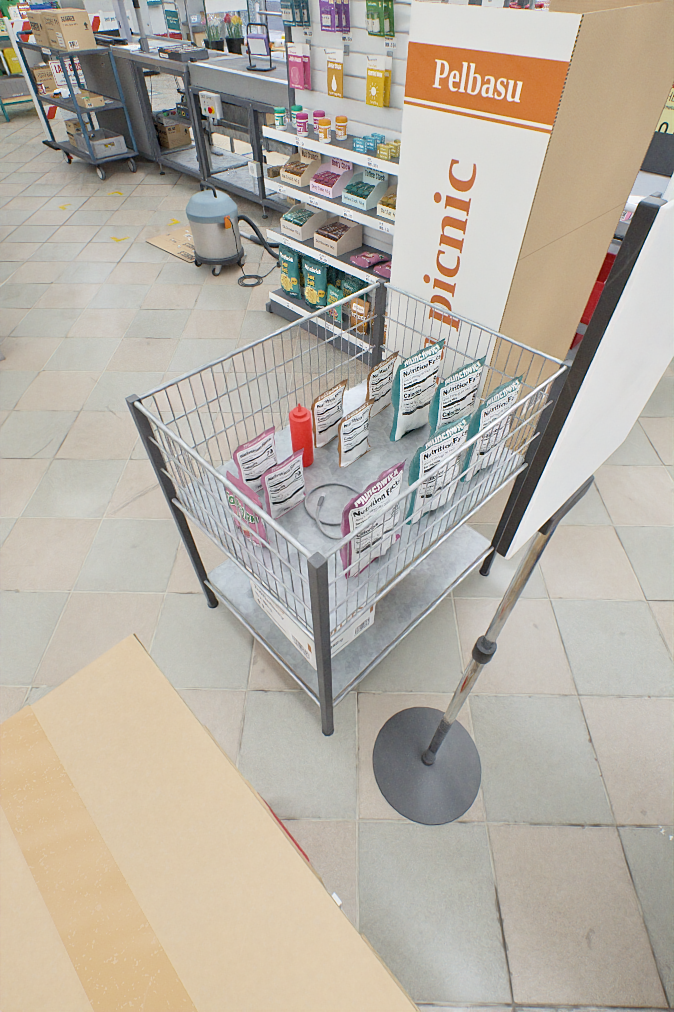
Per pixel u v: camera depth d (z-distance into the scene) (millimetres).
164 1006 318
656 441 2221
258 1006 318
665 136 1912
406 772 1328
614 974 1082
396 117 2045
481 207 1176
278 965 330
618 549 1831
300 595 1065
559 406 335
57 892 356
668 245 269
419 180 1253
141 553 1824
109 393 2463
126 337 2808
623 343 317
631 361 363
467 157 1137
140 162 4982
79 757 414
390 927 1135
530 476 387
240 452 1152
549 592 1712
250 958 333
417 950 1109
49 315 2972
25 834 379
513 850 1229
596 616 1651
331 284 2674
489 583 1736
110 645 1587
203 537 1872
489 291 1278
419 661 1550
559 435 348
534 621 1640
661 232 248
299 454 1139
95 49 4023
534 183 1064
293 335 2818
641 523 1912
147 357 2674
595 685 1499
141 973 328
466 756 1360
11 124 6005
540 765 1355
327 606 866
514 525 430
